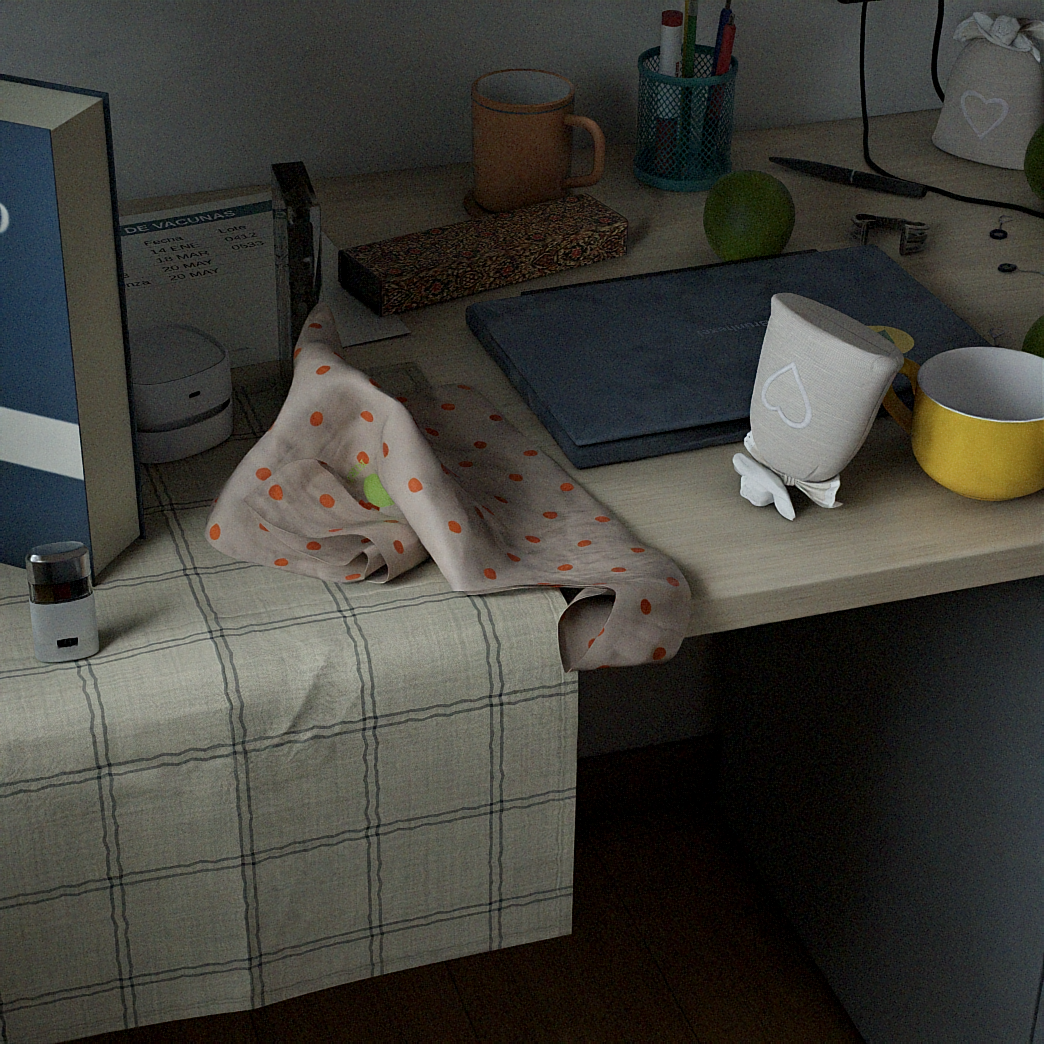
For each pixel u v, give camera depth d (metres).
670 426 1.512
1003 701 1.716
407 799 1.369
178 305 1.703
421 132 1.938
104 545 1.384
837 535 1.445
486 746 1.367
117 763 1.291
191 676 1.299
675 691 2.343
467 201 1.861
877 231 1.836
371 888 1.395
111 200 1.306
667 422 1.513
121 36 1.815
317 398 1.400
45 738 1.272
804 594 1.405
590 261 1.774
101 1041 2.104
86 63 1.817
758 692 2.198
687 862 2.332
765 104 2.029
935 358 1.504
